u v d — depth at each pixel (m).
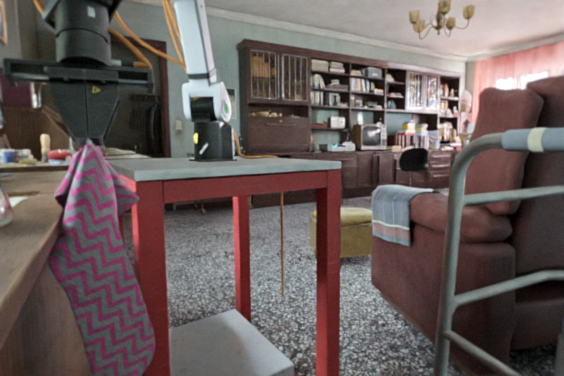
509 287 0.774
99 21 0.410
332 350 0.751
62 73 0.377
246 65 4.339
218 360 0.804
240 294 1.105
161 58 4.095
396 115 6.083
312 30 5.059
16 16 2.676
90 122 0.380
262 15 4.562
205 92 0.754
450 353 1.223
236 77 4.579
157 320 0.528
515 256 1.159
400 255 1.529
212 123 0.766
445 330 0.641
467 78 6.916
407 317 1.579
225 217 3.882
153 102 5.688
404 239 1.445
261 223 3.571
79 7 0.398
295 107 5.039
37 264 0.243
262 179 0.618
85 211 0.369
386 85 5.664
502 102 1.040
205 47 0.720
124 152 2.746
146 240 0.509
